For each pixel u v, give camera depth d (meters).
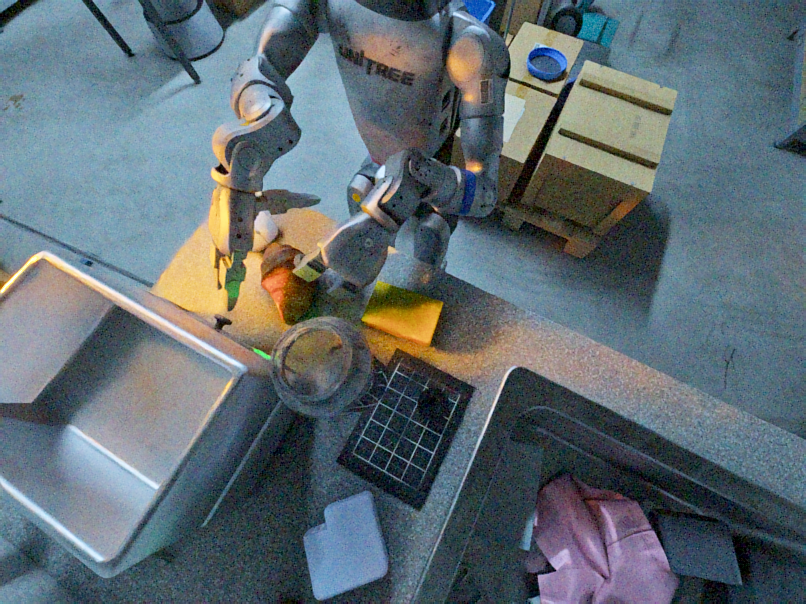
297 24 0.435
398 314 0.459
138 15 2.131
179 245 1.542
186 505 0.267
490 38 0.385
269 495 0.408
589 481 0.567
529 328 0.485
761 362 1.376
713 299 1.473
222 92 1.886
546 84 1.362
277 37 0.429
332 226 0.541
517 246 1.555
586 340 0.479
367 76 0.470
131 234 1.561
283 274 0.456
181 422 0.343
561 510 0.545
